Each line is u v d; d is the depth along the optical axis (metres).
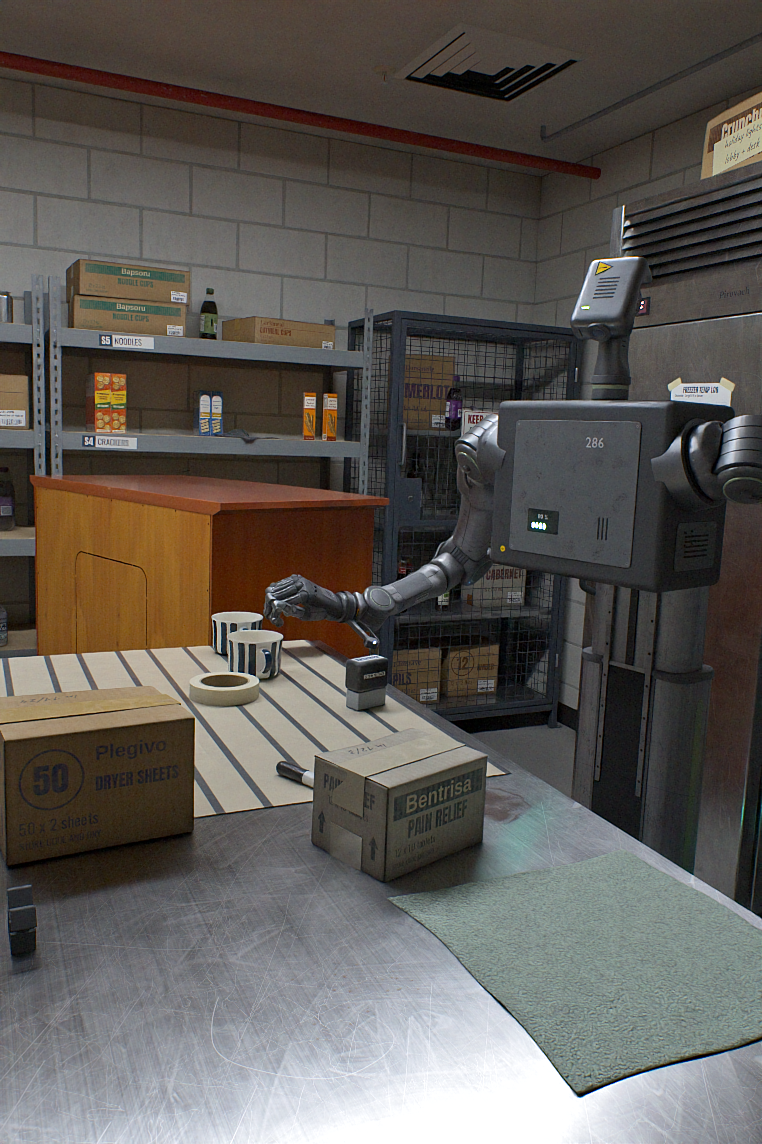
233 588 2.135
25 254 3.507
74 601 2.625
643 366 2.563
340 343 4.087
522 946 0.785
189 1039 0.650
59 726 0.914
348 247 4.037
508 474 1.601
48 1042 0.641
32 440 3.174
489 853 0.961
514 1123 0.583
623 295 1.440
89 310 3.248
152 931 0.787
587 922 0.829
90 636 2.566
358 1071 0.624
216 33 2.941
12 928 0.732
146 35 2.977
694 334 2.381
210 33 2.942
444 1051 0.648
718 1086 0.624
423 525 3.822
